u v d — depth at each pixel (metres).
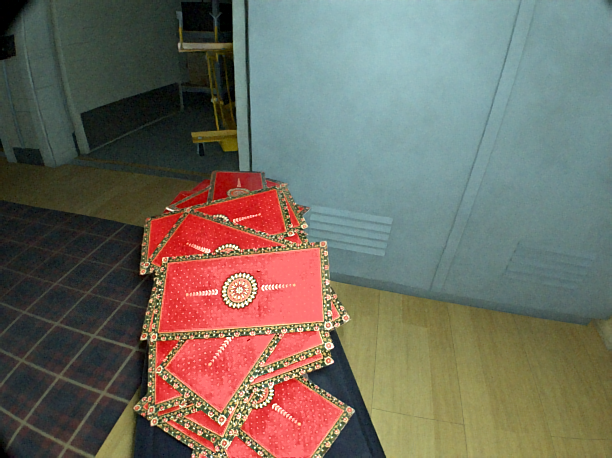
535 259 0.758
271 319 0.279
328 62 0.616
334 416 0.283
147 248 0.348
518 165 0.650
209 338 0.285
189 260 0.314
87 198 1.278
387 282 0.943
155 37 1.960
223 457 0.247
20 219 1.110
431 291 0.930
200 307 0.292
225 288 0.297
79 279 0.890
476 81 0.583
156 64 2.035
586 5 0.468
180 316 0.290
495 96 0.586
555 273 0.767
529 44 0.529
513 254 0.763
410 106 0.632
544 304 0.824
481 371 0.753
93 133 1.653
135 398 0.635
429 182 0.709
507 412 0.667
